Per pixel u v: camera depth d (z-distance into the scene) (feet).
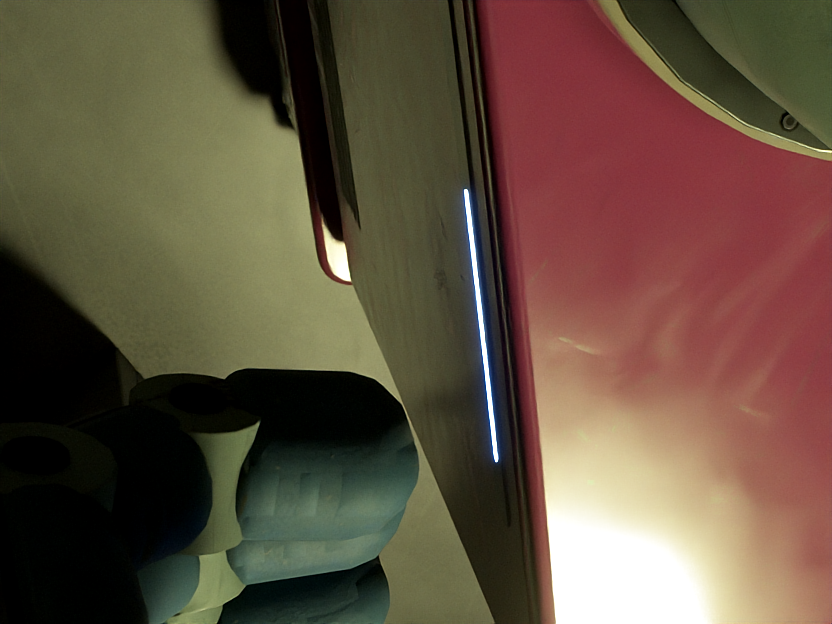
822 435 1.822
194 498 0.438
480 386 1.992
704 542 1.871
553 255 1.672
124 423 0.436
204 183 3.727
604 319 1.715
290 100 3.288
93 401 3.759
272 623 0.549
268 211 3.781
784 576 1.911
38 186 3.674
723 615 1.926
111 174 3.685
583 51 1.569
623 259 1.684
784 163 1.654
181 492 0.434
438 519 4.250
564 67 1.574
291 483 0.455
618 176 1.638
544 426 1.768
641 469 1.811
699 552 1.877
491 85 1.579
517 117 1.594
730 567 1.893
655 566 1.877
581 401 1.759
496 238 1.692
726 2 1.282
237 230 3.794
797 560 1.902
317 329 3.944
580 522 1.834
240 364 3.961
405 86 2.057
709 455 1.815
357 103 2.522
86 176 3.679
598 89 1.590
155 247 3.786
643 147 1.626
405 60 2.015
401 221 2.338
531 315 1.702
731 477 1.833
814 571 1.913
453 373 2.172
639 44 1.438
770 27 1.254
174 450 0.436
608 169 1.633
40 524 0.385
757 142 1.639
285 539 0.475
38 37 3.507
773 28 1.251
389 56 2.127
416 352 2.469
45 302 3.814
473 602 4.390
